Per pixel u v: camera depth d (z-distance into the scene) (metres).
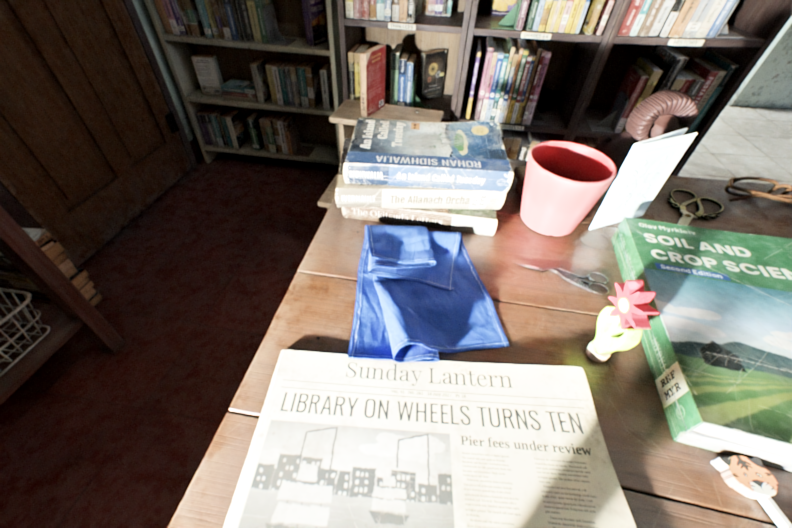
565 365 0.362
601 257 0.479
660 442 0.313
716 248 0.437
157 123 1.725
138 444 0.989
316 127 1.976
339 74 1.651
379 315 0.399
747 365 0.324
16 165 1.199
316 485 0.276
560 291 0.433
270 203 1.795
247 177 1.958
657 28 1.249
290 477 0.280
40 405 1.061
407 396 0.329
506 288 0.434
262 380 0.342
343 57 1.443
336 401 0.324
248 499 0.269
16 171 1.201
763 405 0.299
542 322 0.400
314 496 0.271
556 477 0.284
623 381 0.352
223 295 1.367
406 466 0.287
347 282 0.434
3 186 1.172
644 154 0.448
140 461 0.960
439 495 0.274
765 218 0.550
